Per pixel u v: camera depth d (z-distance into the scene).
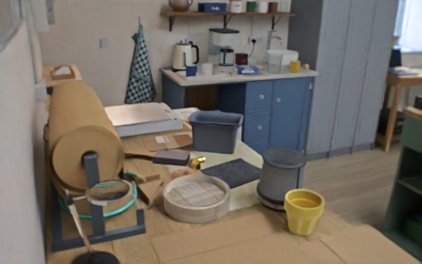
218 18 3.065
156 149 1.466
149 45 2.913
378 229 2.436
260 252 0.891
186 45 2.752
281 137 3.080
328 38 3.015
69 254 0.870
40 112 1.633
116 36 2.787
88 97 1.085
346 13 3.002
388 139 3.623
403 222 2.306
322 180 3.096
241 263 0.852
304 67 3.028
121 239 0.933
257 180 1.244
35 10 2.028
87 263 0.811
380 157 3.563
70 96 1.077
